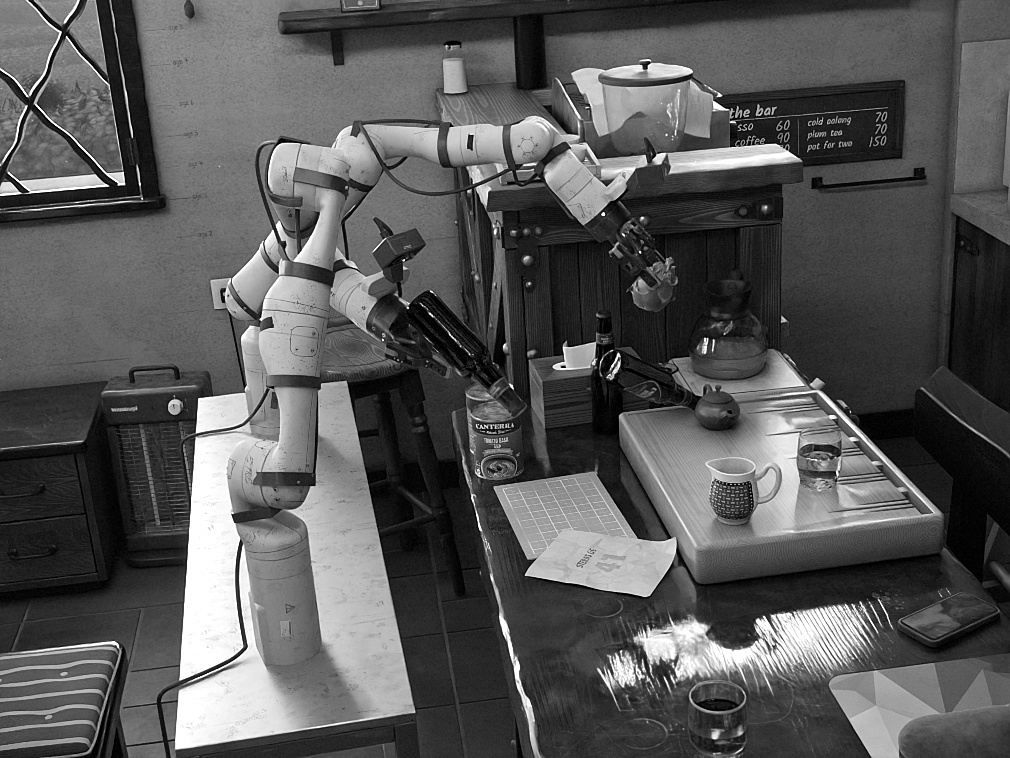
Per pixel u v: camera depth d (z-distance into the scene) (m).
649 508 2.314
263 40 3.621
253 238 3.800
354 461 2.678
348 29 3.449
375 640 2.077
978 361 3.949
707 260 2.810
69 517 3.553
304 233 2.086
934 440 2.396
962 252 3.978
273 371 1.932
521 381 2.812
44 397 3.768
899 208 4.019
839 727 1.732
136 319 3.835
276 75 3.656
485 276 3.280
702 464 2.309
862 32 3.823
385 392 3.533
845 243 4.035
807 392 2.560
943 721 1.643
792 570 2.078
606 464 2.482
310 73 3.666
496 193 2.632
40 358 3.838
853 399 4.216
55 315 3.801
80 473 3.515
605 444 2.562
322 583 2.246
